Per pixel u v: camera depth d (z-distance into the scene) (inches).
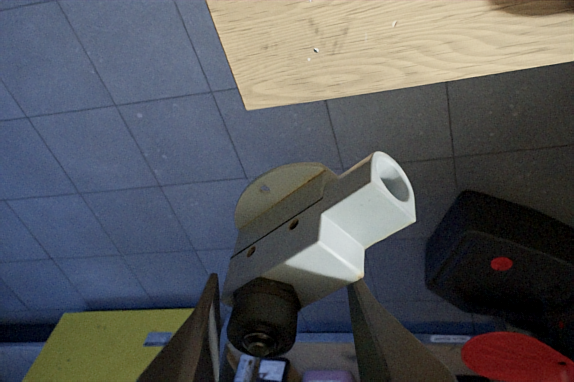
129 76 60.10
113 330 83.63
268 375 79.21
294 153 62.68
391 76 15.87
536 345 52.90
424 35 14.92
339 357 78.45
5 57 61.71
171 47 56.71
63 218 78.24
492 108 54.47
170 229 75.60
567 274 57.92
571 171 57.61
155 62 58.27
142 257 80.90
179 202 71.68
